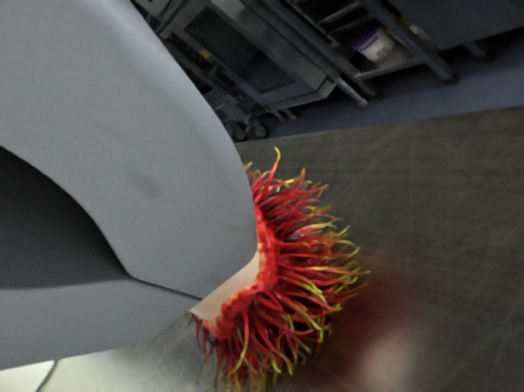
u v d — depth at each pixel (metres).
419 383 0.094
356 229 0.147
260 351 0.128
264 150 0.263
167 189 0.069
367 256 0.134
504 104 1.654
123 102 0.056
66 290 0.076
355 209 0.155
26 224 0.083
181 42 3.110
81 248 0.083
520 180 0.106
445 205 0.122
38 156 0.057
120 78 0.054
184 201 0.073
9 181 0.090
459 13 1.699
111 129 0.058
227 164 0.072
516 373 0.079
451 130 0.140
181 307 0.098
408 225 0.128
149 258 0.080
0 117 0.053
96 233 0.088
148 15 3.097
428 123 0.152
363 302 0.123
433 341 0.098
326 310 0.131
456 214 0.116
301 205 0.137
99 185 0.063
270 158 0.248
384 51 2.294
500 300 0.091
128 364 0.220
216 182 0.073
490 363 0.084
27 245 0.079
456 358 0.091
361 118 2.510
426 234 0.121
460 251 0.108
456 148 0.133
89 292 0.079
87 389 0.240
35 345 0.084
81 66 0.052
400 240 0.127
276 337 0.134
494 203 0.108
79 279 0.078
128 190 0.066
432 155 0.140
